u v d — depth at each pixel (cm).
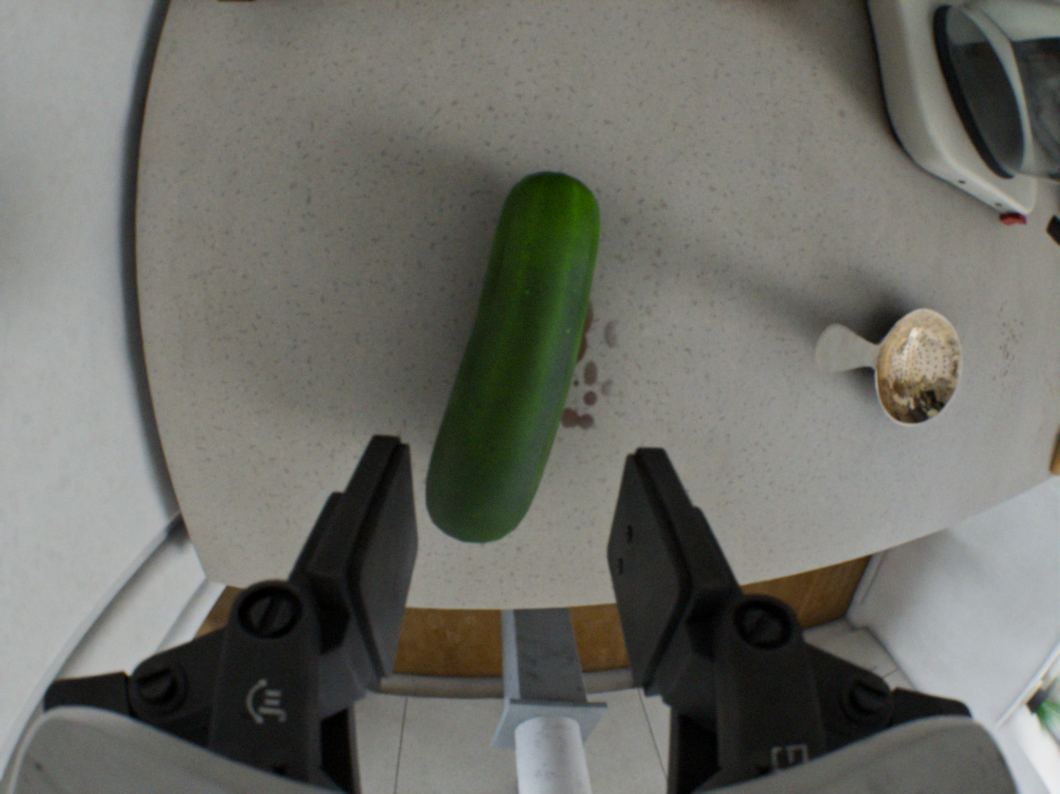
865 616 145.6
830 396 22.7
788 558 25.9
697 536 6.5
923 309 19.6
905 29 13.3
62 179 11.8
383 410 20.8
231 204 17.3
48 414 12.9
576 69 17.1
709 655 5.3
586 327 20.4
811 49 16.9
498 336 16.2
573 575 24.4
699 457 22.9
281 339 19.4
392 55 16.2
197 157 16.3
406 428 21.2
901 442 24.4
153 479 21.9
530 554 23.7
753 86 17.6
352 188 17.8
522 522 23.1
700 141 18.4
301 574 6.0
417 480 22.0
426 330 19.9
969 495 27.5
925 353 22.0
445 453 16.8
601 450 22.3
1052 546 59.6
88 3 7.6
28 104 7.2
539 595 24.7
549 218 15.0
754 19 16.4
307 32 15.2
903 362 22.5
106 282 17.2
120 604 16.6
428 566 23.5
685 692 5.6
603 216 19.1
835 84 17.5
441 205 18.5
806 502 24.7
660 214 19.3
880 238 20.2
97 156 14.1
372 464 7.6
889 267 20.8
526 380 16.2
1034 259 21.5
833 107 18.0
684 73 17.3
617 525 9.4
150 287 17.8
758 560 25.6
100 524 16.1
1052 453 29.4
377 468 7.5
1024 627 61.2
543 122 17.7
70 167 12.2
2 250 8.6
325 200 17.9
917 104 14.9
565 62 16.9
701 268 20.1
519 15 16.1
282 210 17.7
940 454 25.3
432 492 17.0
